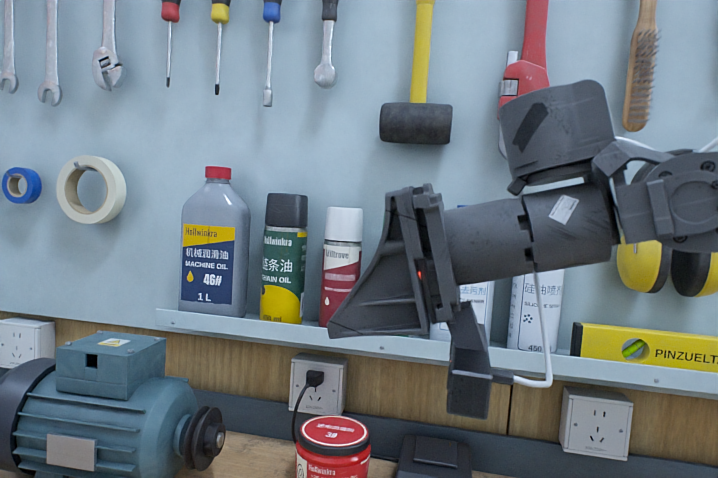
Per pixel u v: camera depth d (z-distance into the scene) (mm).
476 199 736
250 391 852
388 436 792
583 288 716
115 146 847
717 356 624
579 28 693
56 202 877
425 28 689
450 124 675
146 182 840
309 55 771
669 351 635
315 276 793
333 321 372
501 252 330
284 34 776
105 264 866
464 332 357
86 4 839
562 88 323
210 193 743
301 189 788
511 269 337
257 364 846
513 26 710
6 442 611
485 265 336
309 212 788
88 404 614
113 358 613
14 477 670
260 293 814
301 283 742
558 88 323
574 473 740
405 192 328
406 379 798
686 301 691
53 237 883
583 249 322
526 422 765
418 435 746
